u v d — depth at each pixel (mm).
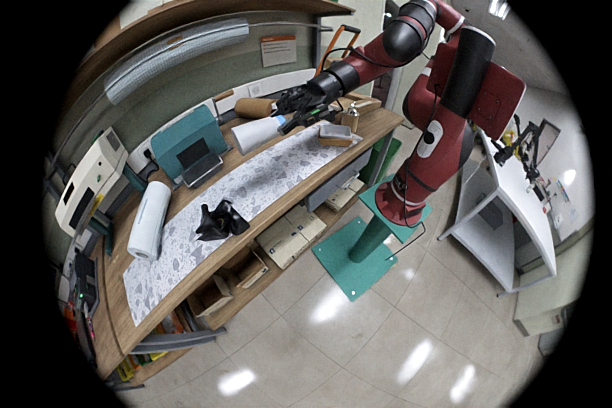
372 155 1273
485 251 898
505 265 772
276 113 296
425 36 147
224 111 660
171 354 459
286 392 564
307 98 270
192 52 258
